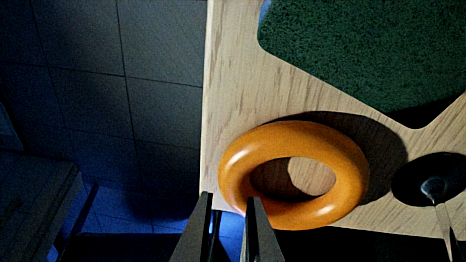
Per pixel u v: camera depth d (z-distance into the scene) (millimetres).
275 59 176
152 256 1207
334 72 141
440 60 130
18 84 1211
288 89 188
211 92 196
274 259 105
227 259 1287
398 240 657
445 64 131
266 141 192
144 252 1226
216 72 186
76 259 1275
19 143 1422
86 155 1455
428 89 140
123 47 1054
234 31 168
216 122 212
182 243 107
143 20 982
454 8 114
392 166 220
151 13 964
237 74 186
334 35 130
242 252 506
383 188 236
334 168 198
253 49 174
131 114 1252
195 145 1327
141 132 1312
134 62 1090
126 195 1629
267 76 184
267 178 243
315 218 236
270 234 118
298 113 199
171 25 985
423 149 206
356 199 215
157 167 1449
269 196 257
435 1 114
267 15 128
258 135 195
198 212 126
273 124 196
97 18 990
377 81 141
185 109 1206
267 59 177
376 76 140
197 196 1559
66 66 1130
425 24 121
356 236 1049
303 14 125
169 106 1204
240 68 183
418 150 207
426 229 267
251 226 124
